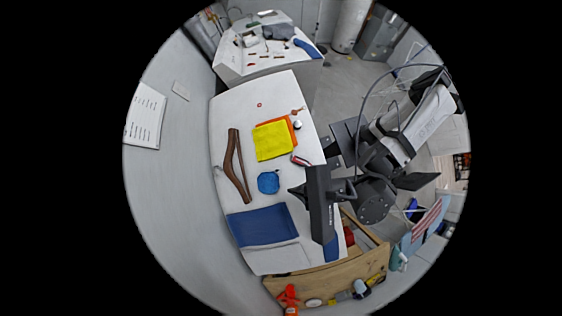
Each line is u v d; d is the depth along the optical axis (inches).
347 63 62.19
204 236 10.47
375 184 5.41
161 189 6.70
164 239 4.49
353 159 18.16
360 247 34.05
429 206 47.44
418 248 14.93
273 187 16.88
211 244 10.87
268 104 19.55
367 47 49.61
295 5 29.36
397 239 26.70
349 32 41.68
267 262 15.11
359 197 5.37
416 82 4.80
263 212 16.51
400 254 13.56
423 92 4.50
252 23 20.96
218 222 14.86
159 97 6.69
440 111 2.96
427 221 16.09
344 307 10.62
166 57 5.69
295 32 22.43
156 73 5.07
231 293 7.35
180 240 6.44
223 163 17.22
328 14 36.84
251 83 20.35
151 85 4.91
